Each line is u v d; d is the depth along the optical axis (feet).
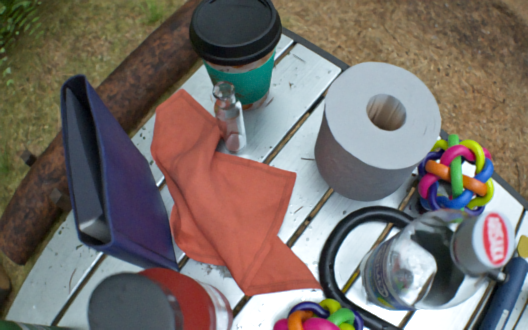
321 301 1.112
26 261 3.402
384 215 1.278
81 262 1.268
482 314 1.193
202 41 1.057
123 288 0.614
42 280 1.235
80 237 0.726
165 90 4.118
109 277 0.620
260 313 1.220
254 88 1.301
